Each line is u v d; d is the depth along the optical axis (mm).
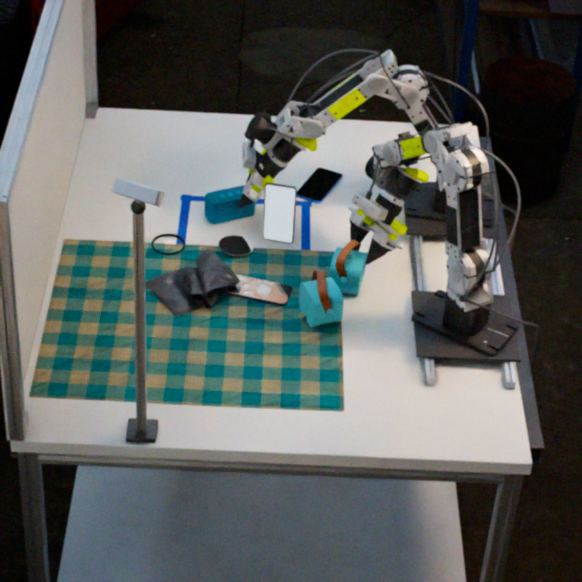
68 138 3634
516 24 5827
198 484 3690
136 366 2884
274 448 2989
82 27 3804
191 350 3211
